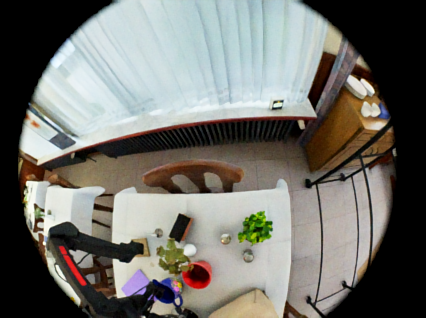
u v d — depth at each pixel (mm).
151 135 1208
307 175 1237
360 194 992
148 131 1014
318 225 1049
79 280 171
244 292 437
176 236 527
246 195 583
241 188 1338
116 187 1624
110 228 1450
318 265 900
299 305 771
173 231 536
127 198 687
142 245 560
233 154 1468
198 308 437
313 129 1018
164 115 1032
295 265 973
